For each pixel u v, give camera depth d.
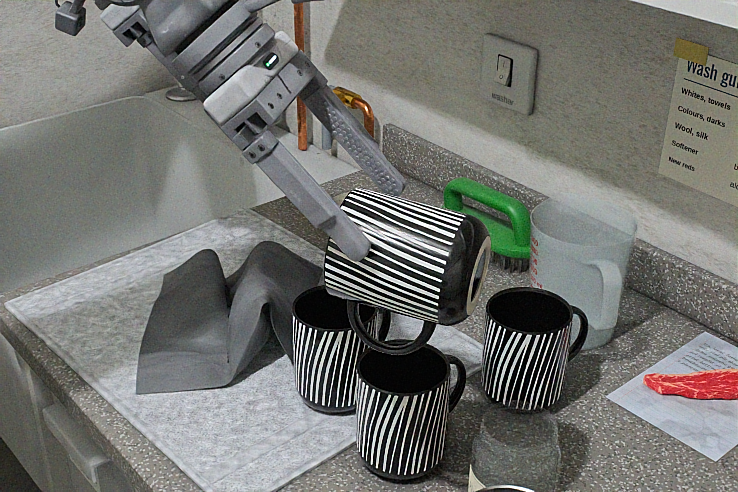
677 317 1.135
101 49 1.799
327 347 0.926
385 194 0.729
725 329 1.097
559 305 0.976
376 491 0.889
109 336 1.091
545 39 1.195
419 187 1.424
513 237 1.223
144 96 1.842
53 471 1.304
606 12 1.113
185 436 0.946
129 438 0.950
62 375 1.036
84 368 1.040
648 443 0.946
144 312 1.133
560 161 1.237
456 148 1.383
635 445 0.944
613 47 1.120
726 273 1.095
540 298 0.990
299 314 0.970
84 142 1.808
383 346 0.746
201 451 0.928
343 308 0.997
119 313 1.131
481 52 1.287
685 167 1.092
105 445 0.964
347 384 0.948
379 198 0.719
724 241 1.084
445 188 1.269
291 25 1.606
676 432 0.959
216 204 1.727
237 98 0.653
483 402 0.999
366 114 1.461
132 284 1.185
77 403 0.998
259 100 0.651
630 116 1.131
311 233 1.304
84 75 1.798
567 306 0.964
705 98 1.045
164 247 1.263
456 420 0.975
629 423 0.972
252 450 0.929
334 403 0.957
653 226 1.154
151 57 1.870
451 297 0.687
